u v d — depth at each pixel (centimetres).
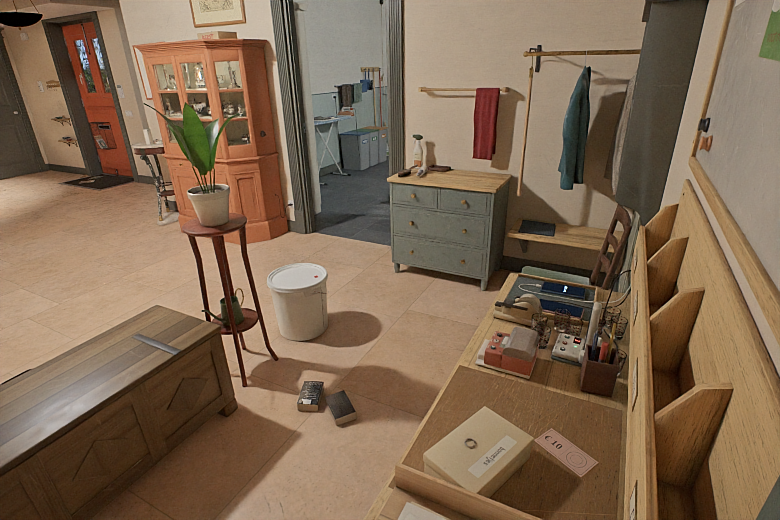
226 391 209.8
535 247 341.6
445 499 74.2
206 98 436.1
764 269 43.6
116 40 580.8
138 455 172.0
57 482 144.8
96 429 154.4
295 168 419.8
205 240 437.9
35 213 541.0
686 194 97.0
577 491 84.5
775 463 33.4
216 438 201.9
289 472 184.1
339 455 191.7
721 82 81.7
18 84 725.5
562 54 255.8
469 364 121.7
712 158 77.8
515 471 88.7
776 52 52.2
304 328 268.6
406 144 358.6
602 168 297.5
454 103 327.3
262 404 222.0
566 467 89.7
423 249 334.9
